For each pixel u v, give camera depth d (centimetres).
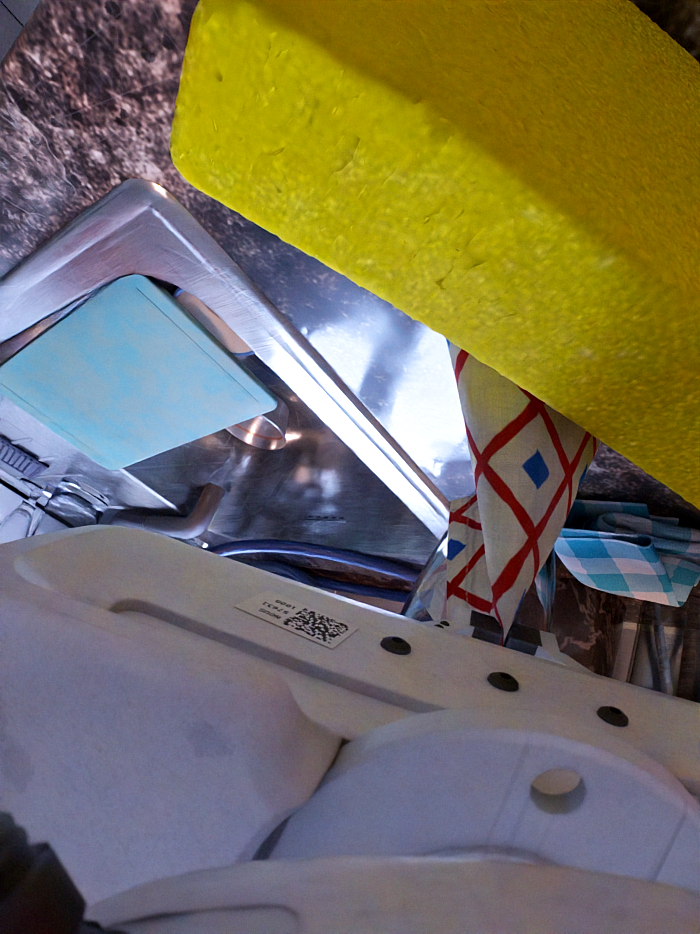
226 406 55.2
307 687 9.4
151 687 6.5
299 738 7.1
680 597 40.2
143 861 6.8
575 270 11.0
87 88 22.9
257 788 6.3
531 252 11.1
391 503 63.6
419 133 9.7
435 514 47.8
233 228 27.9
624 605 49.6
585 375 13.5
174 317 46.7
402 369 33.2
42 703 7.0
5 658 7.1
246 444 81.4
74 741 6.9
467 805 6.6
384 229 12.0
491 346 13.9
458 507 24.9
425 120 9.5
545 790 7.9
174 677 6.6
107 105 23.5
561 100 10.8
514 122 9.9
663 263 10.5
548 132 10.2
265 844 7.4
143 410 57.7
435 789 6.7
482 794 6.5
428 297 13.3
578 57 11.7
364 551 62.8
